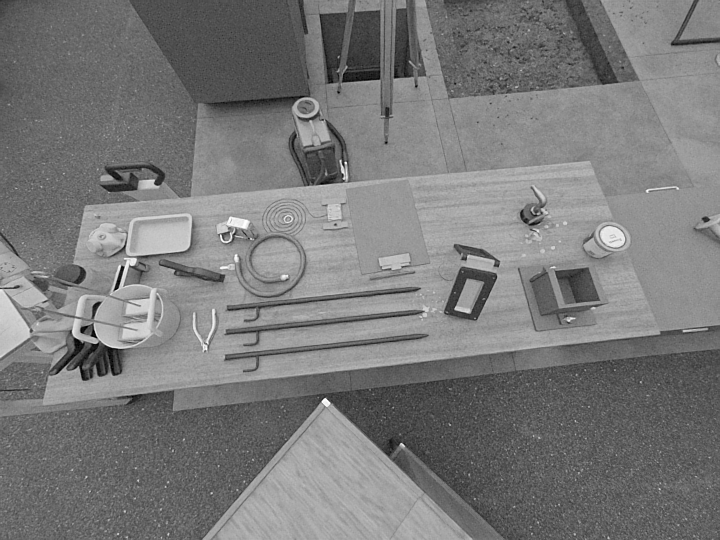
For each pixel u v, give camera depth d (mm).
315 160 1915
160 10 1682
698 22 2675
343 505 883
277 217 1070
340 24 2782
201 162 2196
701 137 2293
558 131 2307
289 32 1840
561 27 2835
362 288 992
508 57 2708
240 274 985
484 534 1142
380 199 1093
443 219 1073
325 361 920
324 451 926
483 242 1047
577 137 2291
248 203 1087
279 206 1082
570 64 2691
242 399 1702
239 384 1727
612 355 1794
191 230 1022
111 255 1021
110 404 1527
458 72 2494
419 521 873
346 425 930
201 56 1915
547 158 2230
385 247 1035
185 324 951
